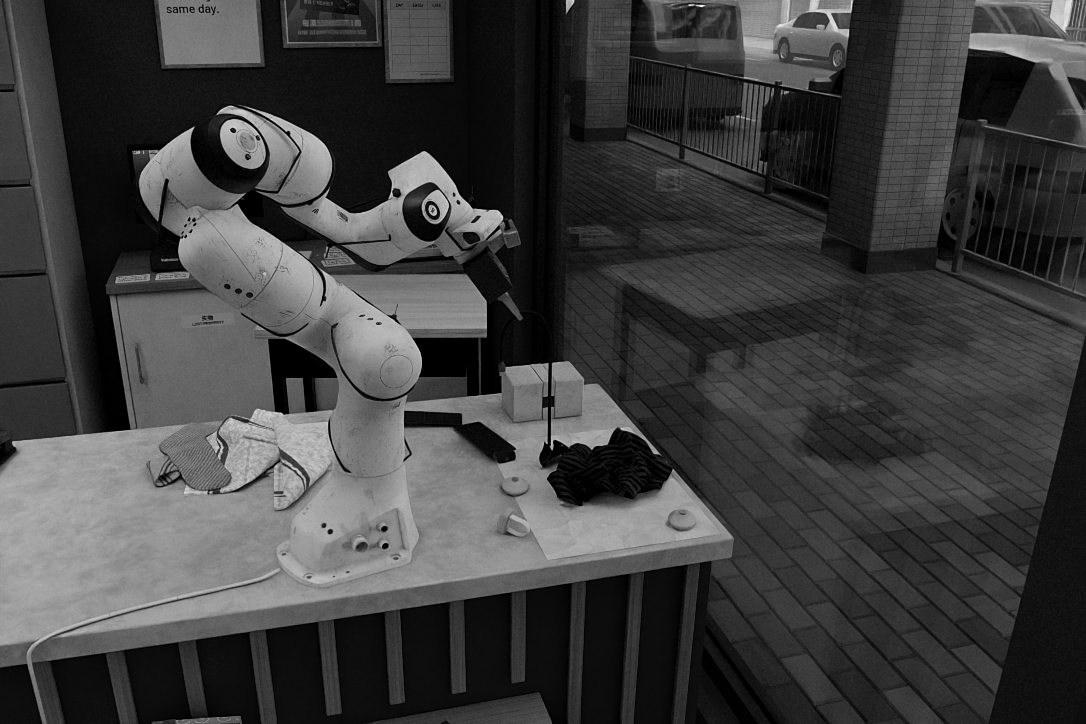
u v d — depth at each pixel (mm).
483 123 3150
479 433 1866
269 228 3318
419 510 1605
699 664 1675
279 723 1474
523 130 2783
